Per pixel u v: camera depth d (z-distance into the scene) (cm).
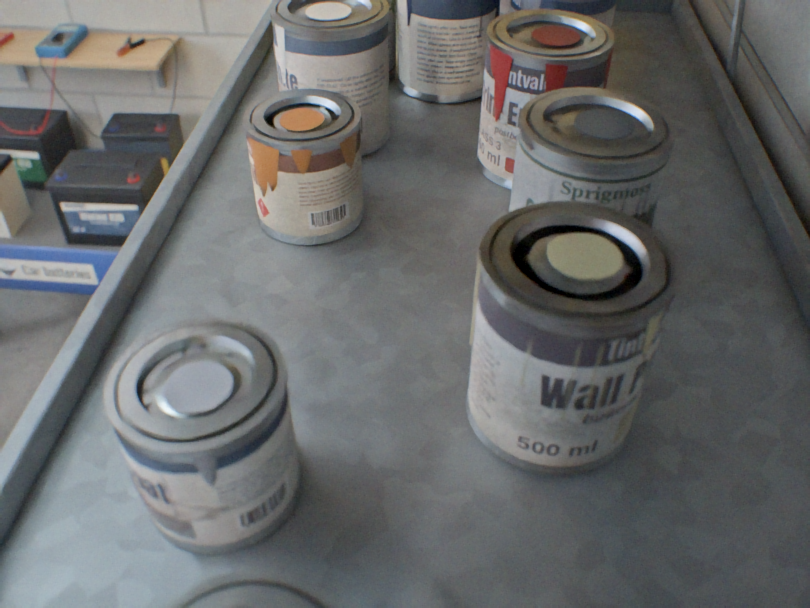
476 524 35.3
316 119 48.3
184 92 228.0
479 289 34.6
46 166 221.5
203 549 33.8
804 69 54.2
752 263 49.9
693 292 47.7
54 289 212.6
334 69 54.0
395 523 35.4
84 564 33.7
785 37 57.9
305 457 38.1
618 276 32.8
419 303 46.8
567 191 41.2
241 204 54.7
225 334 33.4
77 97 232.6
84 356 41.1
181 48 218.4
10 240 209.4
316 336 44.6
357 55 53.8
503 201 55.1
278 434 31.9
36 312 245.5
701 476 37.3
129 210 198.6
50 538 34.6
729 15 71.0
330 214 49.8
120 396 30.7
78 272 207.1
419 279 48.5
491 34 51.6
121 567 33.6
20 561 33.8
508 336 32.8
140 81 226.9
